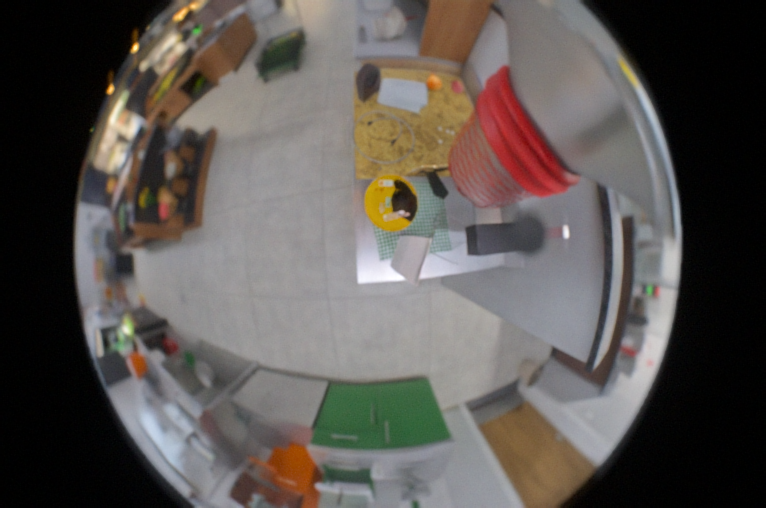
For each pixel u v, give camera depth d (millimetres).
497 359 1333
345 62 1425
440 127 574
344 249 1364
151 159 633
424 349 1341
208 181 1384
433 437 625
